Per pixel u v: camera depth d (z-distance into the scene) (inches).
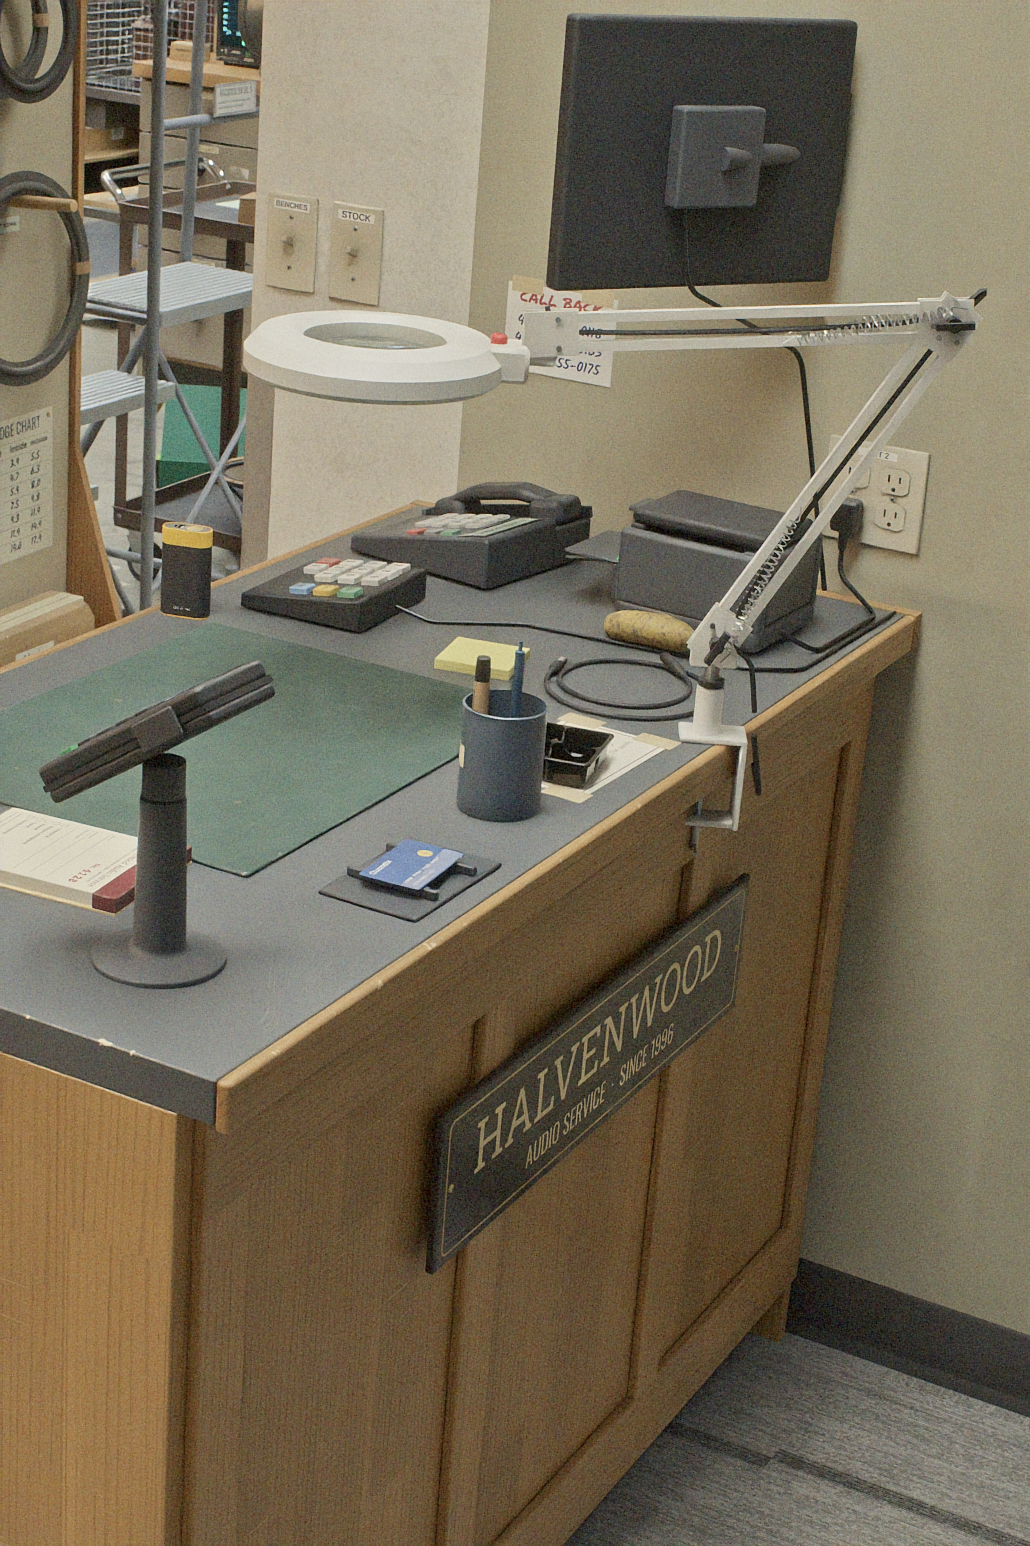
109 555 221.96
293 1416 81.73
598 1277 102.62
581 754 94.30
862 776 117.35
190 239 209.00
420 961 78.24
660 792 91.94
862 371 111.80
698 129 103.27
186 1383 75.07
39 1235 74.98
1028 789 113.69
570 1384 102.71
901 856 117.57
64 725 93.07
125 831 84.72
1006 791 114.21
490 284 119.16
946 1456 119.03
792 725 102.33
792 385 113.52
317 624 106.04
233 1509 78.55
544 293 117.92
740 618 95.29
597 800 90.65
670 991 99.75
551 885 85.45
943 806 115.87
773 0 108.94
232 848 84.09
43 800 86.59
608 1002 94.45
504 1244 93.44
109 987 74.68
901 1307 124.29
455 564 112.02
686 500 109.30
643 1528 112.60
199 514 230.03
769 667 104.65
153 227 188.54
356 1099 79.27
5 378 182.82
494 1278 92.18
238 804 87.52
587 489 119.83
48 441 192.13
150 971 75.16
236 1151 73.44
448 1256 87.25
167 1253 72.75
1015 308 107.80
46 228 186.08
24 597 194.08
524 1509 101.27
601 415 118.39
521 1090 89.36
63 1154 73.57
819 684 104.04
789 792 108.92
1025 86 104.97
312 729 94.53
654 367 116.43
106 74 318.03
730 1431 119.60
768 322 113.21
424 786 90.66
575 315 91.38
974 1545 113.17
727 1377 123.57
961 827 115.74
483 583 111.41
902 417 92.66
